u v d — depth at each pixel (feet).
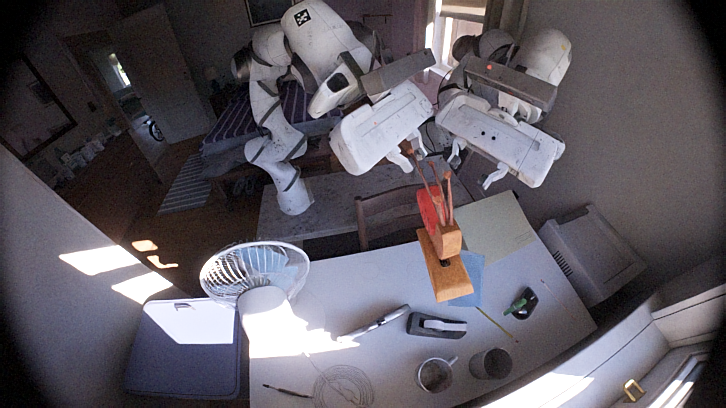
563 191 3.182
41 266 1.155
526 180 0.899
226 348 1.903
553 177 3.367
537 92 0.677
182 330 1.989
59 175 3.665
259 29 1.581
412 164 1.104
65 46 3.888
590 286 1.754
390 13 9.049
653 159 1.655
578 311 1.704
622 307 1.902
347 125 0.895
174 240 5.604
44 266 1.182
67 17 3.781
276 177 2.894
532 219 4.057
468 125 1.060
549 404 0.803
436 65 6.913
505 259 2.276
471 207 2.559
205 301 2.272
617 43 1.717
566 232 2.330
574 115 2.676
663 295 1.243
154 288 2.629
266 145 2.578
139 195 6.241
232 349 1.902
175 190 7.260
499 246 2.351
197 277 4.779
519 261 2.233
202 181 7.511
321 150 5.713
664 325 0.860
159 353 1.764
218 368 1.745
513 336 1.682
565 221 2.393
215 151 6.074
